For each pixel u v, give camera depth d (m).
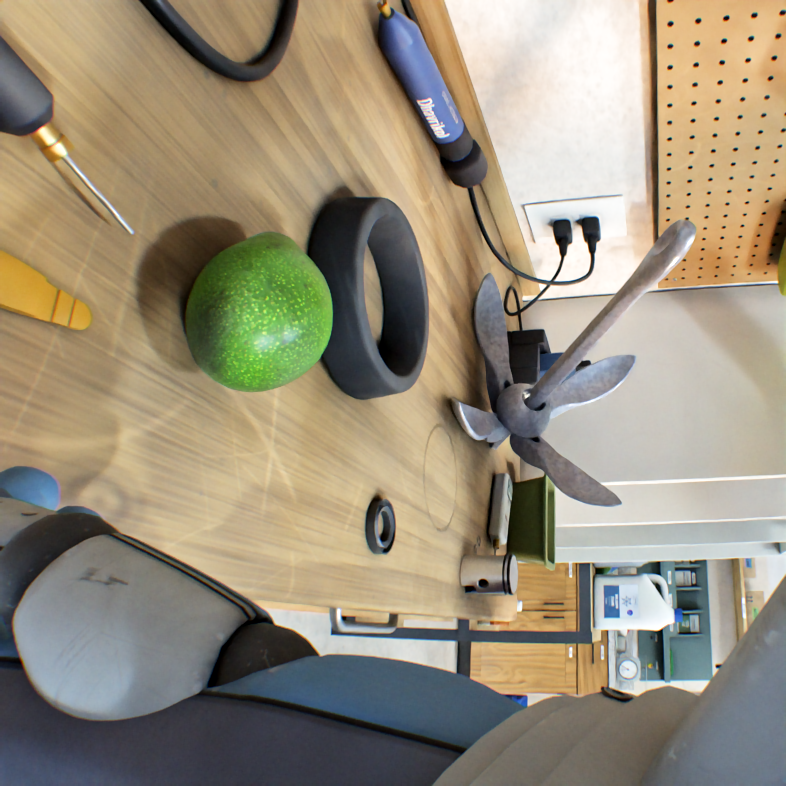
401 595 0.450
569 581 3.403
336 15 0.383
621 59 0.597
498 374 0.701
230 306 0.212
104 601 0.073
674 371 0.965
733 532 1.574
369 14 0.437
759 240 0.845
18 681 0.073
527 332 0.849
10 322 0.165
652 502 1.271
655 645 3.654
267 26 0.303
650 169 0.751
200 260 0.252
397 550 0.449
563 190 0.794
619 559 1.953
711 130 0.656
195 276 0.248
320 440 0.349
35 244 0.174
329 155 0.372
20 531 0.084
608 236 0.877
